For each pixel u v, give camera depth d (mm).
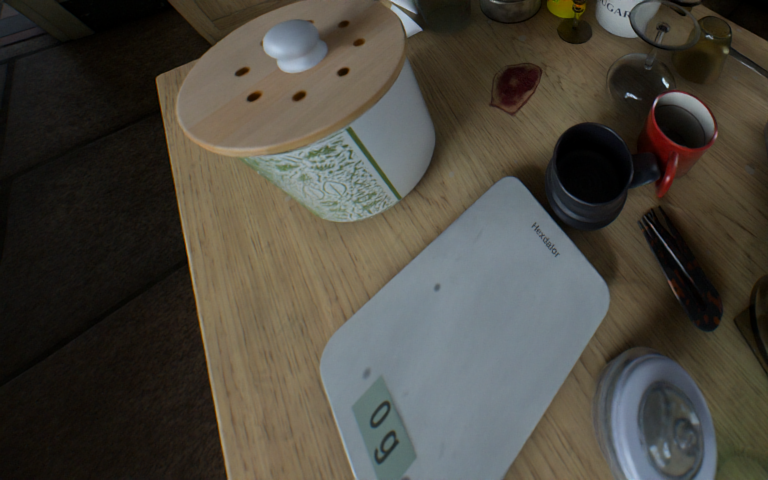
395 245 360
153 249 923
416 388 276
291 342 302
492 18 623
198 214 368
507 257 345
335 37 307
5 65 1303
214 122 240
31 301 831
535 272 338
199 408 729
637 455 194
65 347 780
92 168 1059
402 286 322
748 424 286
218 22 1396
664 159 400
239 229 360
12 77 1270
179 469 672
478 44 580
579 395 291
